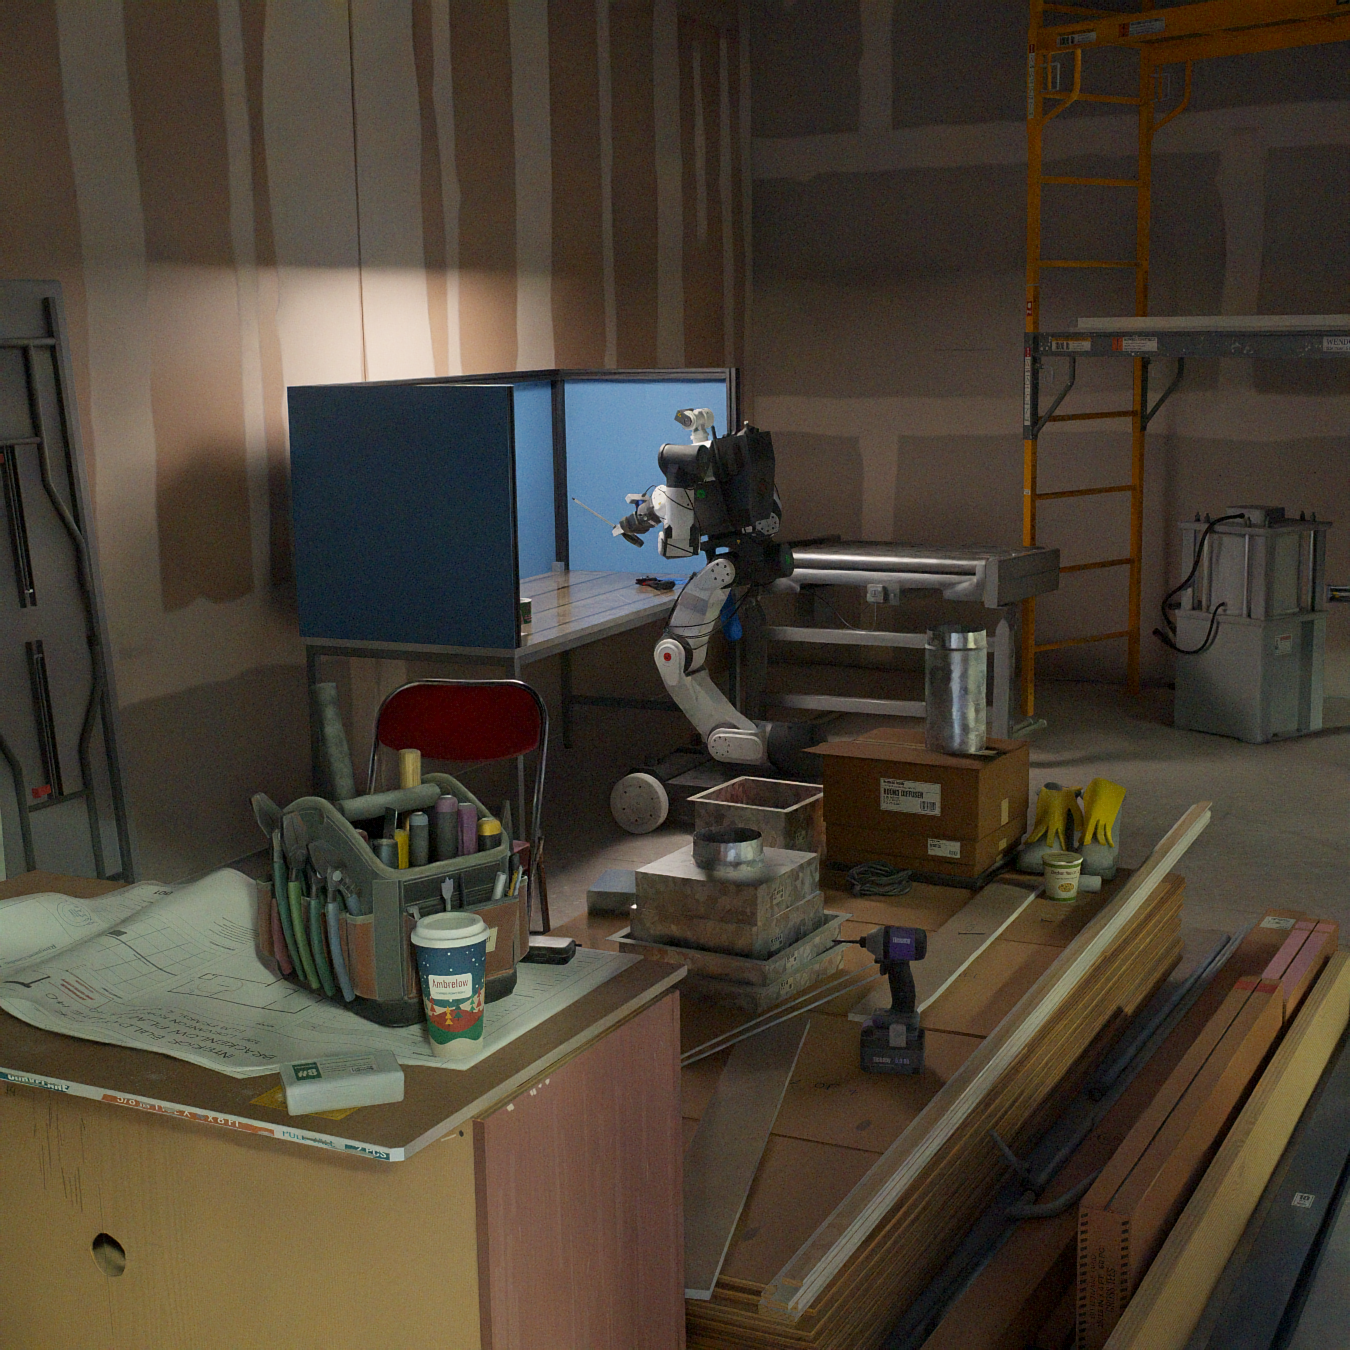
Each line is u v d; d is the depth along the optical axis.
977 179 9.096
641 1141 2.679
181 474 6.074
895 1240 3.277
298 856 2.527
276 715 6.563
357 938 2.499
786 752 6.623
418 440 6.069
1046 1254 3.424
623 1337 2.668
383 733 4.986
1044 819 5.112
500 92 7.544
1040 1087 4.006
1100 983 4.347
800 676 9.535
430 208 7.176
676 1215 2.789
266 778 6.537
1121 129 8.774
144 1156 2.563
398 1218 2.393
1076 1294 3.436
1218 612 7.996
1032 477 8.339
